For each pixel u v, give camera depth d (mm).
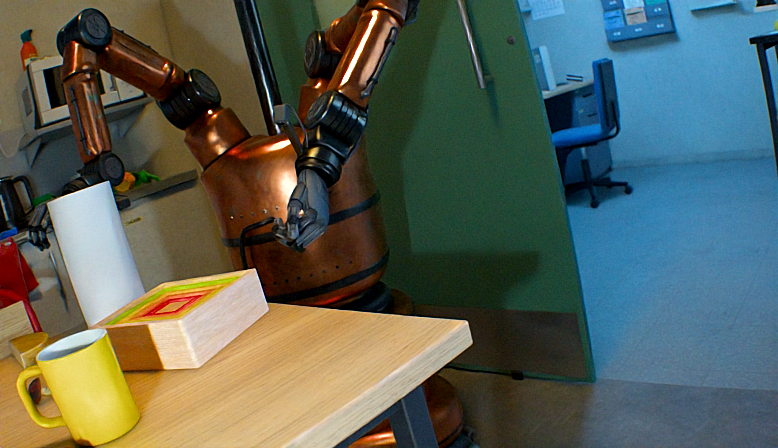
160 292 847
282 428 492
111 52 1132
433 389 1514
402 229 2115
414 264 2133
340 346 641
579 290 1724
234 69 2542
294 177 1250
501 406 1839
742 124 3871
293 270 1286
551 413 1718
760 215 2764
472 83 1730
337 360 607
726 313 1944
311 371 595
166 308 775
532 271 1810
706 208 3134
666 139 4331
